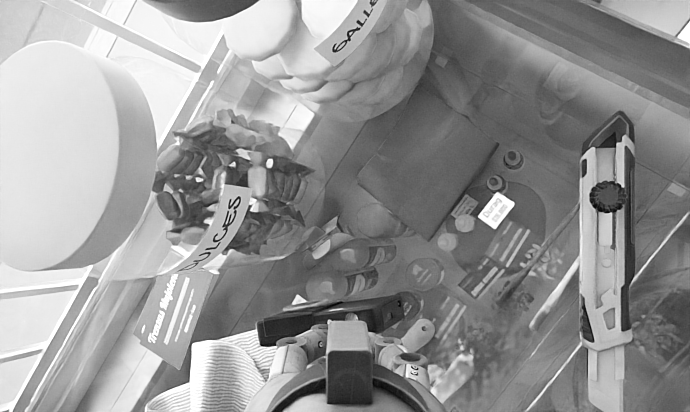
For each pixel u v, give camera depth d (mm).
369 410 141
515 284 567
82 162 200
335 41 231
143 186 206
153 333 407
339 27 224
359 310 291
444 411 172
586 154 286
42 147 210
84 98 202
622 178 277
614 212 271
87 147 199
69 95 206
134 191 202
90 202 197
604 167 285
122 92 201
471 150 578
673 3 456
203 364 372
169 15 209
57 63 210
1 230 218
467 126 581
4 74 224
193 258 255
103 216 194
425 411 154
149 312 412
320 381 153
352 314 292
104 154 195
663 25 458
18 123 218
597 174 287
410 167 605
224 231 258
